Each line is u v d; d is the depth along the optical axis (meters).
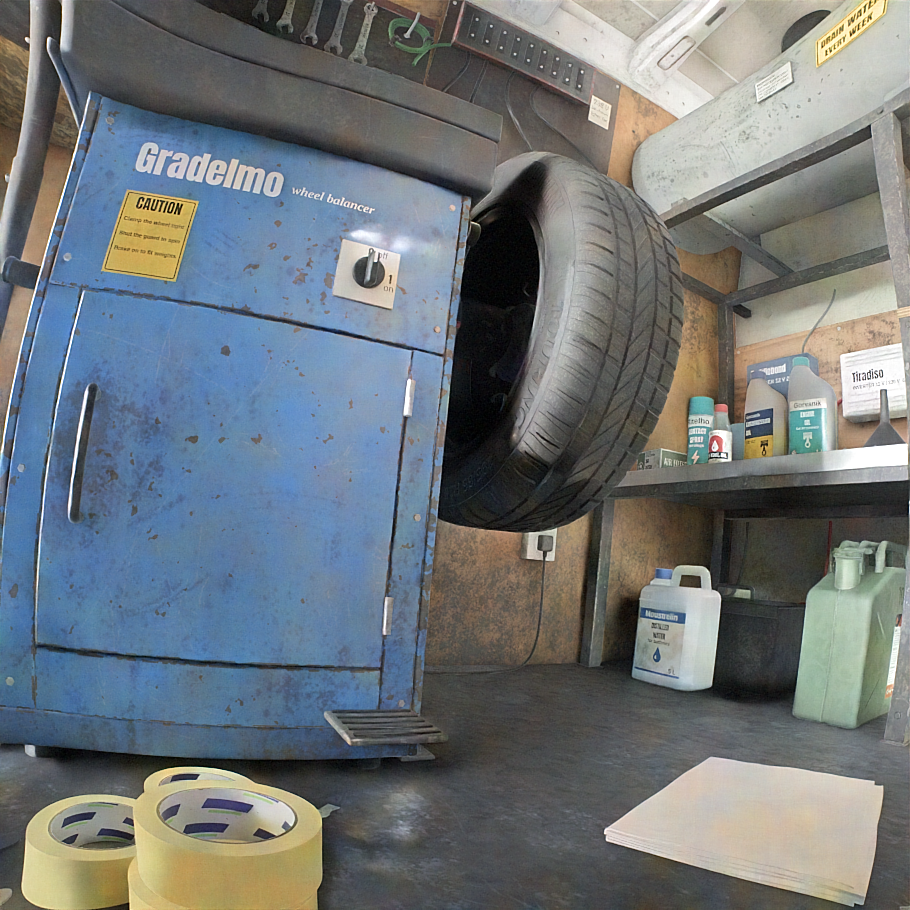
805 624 1.007
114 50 0.464
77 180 0.472
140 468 0.518
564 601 1.554
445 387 0.685
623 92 1.575
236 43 0.524
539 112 1.416
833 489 1.180
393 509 0.649
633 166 1.532
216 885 0.225
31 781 0.423
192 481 0.544
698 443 1.379
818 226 1.638
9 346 0.910
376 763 0.668
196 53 0.503
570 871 0.446
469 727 0.884
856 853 0.407
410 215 0.664
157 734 0.519
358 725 0.528
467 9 1.248
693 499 1.614
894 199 0.832
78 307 0.488
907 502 1.214
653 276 0.710
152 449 0.524
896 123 0.841
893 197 0.834
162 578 0.527
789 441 1.114
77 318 0.480
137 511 0.516
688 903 0.382
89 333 0.487
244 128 0.555
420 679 0.665
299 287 0.600
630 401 0.732
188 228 0.536
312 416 0.605
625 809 0.589
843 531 1.544
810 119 1.029
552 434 0.718
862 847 0.422
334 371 0.617
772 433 1.175
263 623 0.577
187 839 0.235
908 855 0.421
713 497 1.529
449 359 0.688
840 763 0.708
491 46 1.305
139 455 0.517
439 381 0.682
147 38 0.479
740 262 1.932
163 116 0.511
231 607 0.561
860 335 1.403
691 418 1.399
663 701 1.146
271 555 0.582
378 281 0.632
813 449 1.064
